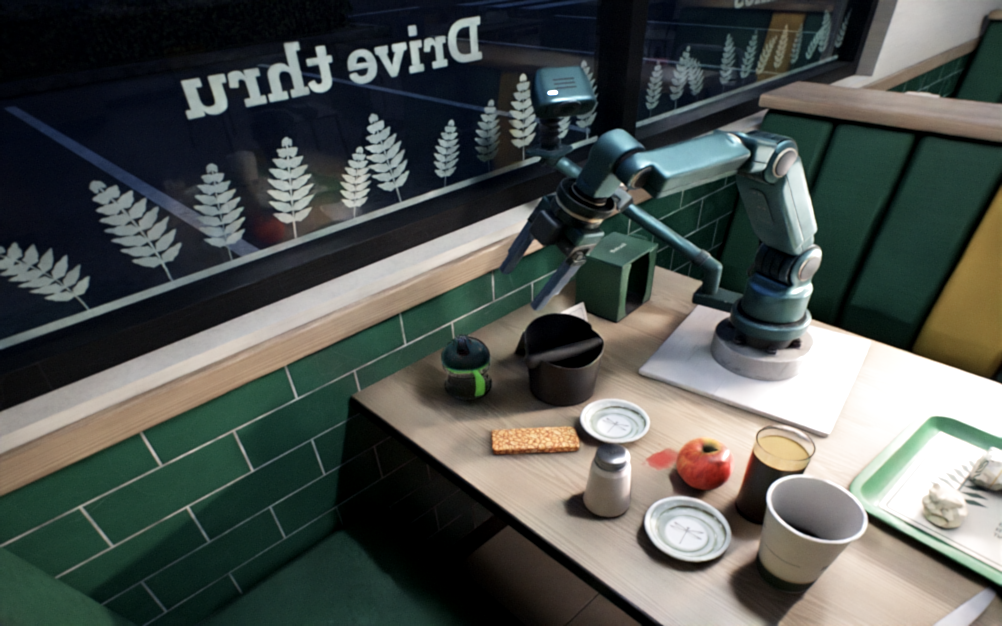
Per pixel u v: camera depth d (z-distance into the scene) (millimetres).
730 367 976
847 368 974
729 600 665
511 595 1435
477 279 1071
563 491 805
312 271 902
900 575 680
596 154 652
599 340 920
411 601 965
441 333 1072
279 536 1029
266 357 833
